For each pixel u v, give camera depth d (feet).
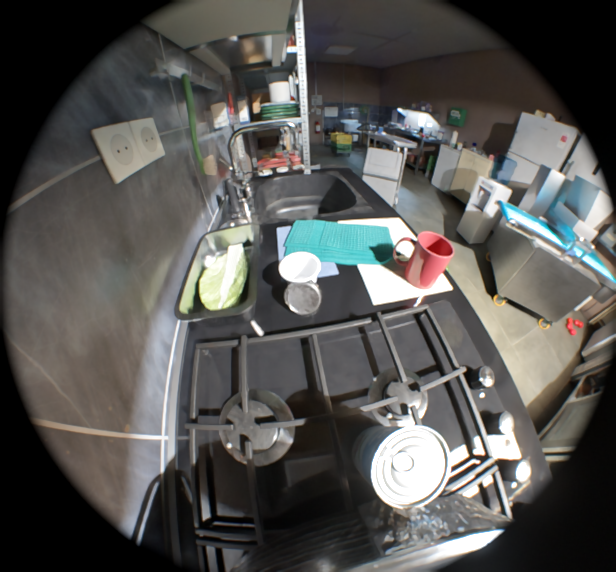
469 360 0.828
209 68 1.415
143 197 0.769
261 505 0.470
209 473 0.544
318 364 0.829
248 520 0.417
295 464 0.601
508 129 4.914
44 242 0.251
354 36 5.938
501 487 0.319
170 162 1.009
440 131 8.997
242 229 1.452
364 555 0.166
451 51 5.007
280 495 0.505
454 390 0.740
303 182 2.911
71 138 0.273
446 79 6.750
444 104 8.010
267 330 1.077
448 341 0.923
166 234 1.010
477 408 0.650
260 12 0.563
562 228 2.341
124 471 0.322
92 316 0.433
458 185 8.051
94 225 0.460
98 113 0.350
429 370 0.834
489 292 4.515
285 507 0.469
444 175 8.934
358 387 0.823
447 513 0.233
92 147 0.378
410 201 8.302
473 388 0.723
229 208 2.146
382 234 1.583
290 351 0.964
